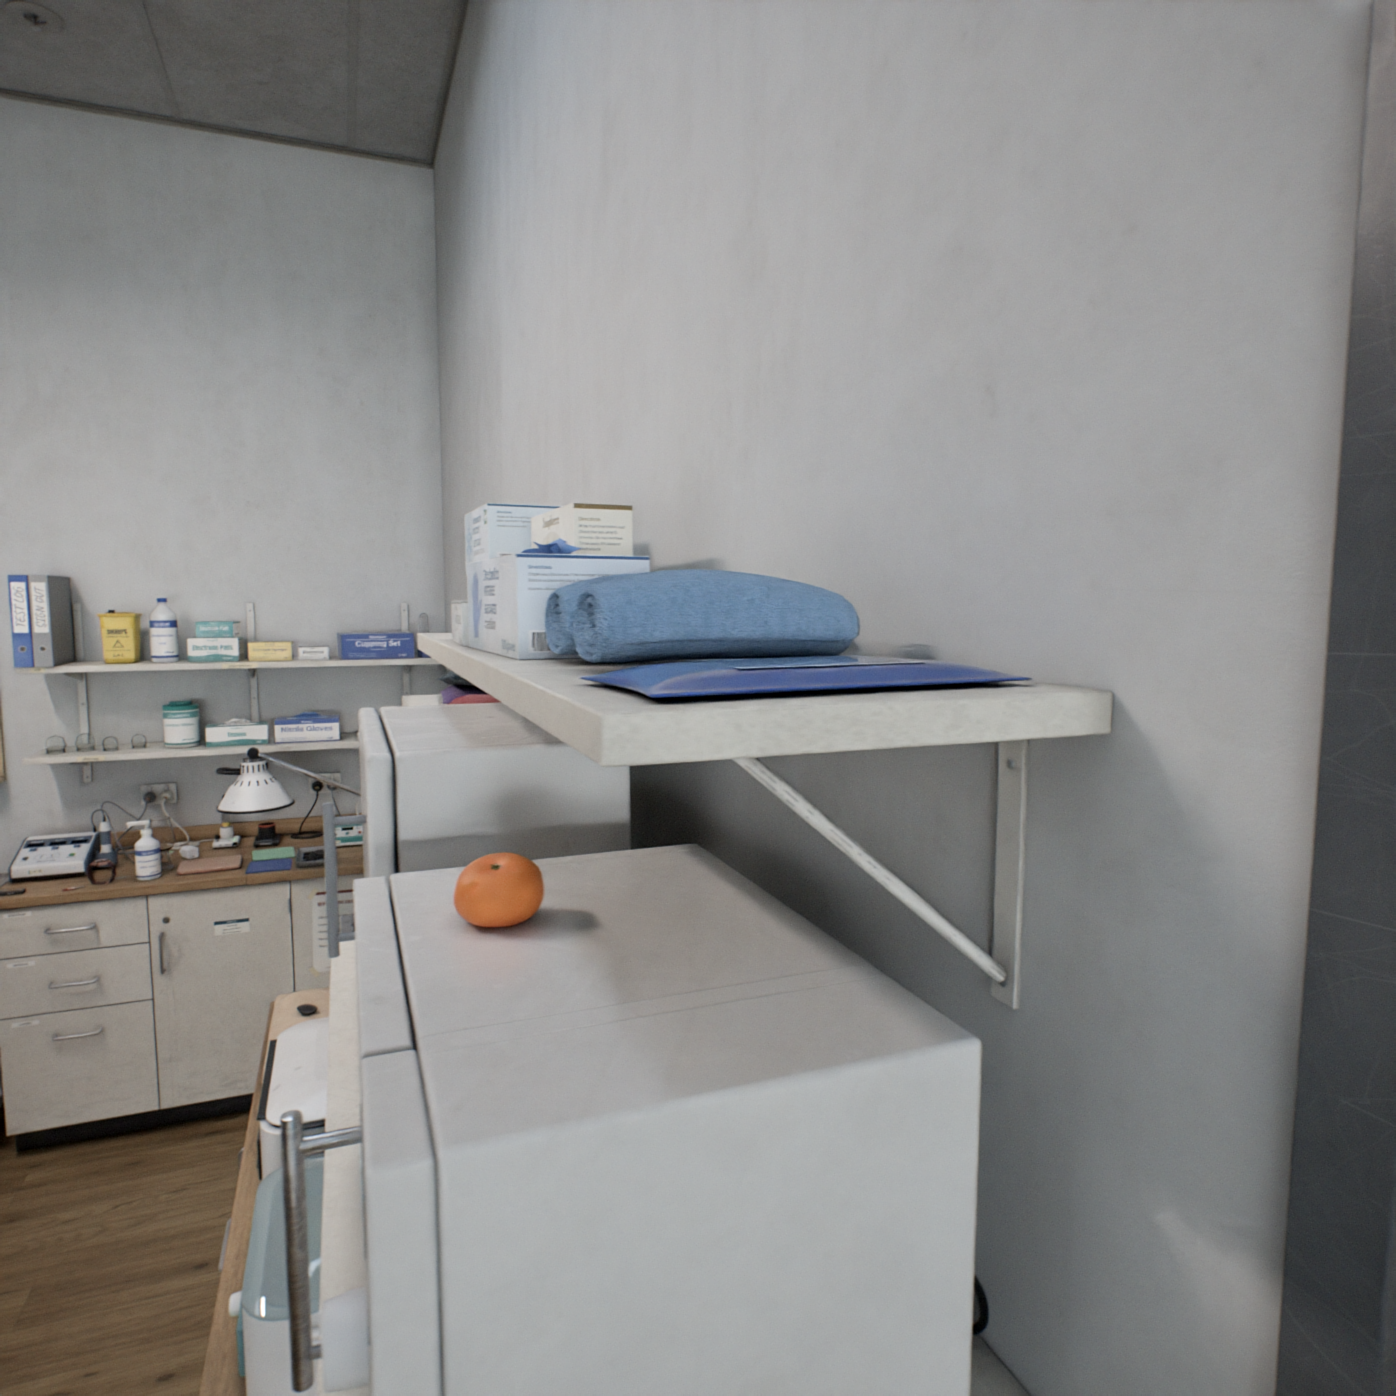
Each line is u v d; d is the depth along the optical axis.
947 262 0.643
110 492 3.422
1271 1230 0.438
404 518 3.807
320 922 3.275
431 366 3.790
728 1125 0.468
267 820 3.702
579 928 0.699
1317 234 0.401
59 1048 3.014
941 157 0.645
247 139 3.477
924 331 0.670
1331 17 0.393
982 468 0.615
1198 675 0.465
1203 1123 0.471
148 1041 3.108
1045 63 0.549
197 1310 2.384
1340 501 0.390
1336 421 0.397
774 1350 0.491
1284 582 0.421
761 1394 0.490
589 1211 0.444
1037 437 0.566
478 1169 0.422
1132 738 0.506
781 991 0.587
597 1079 0.478
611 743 0.410
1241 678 0.443
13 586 3.097
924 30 0.658
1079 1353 0.560
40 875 3.095
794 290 0.856
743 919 0.719
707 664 0.513
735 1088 0.471
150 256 3.399
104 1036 3.059
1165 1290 0.498
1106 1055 0.531
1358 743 0.387
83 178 3.303
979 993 0.638
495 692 0.693
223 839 3.537
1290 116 0.411
